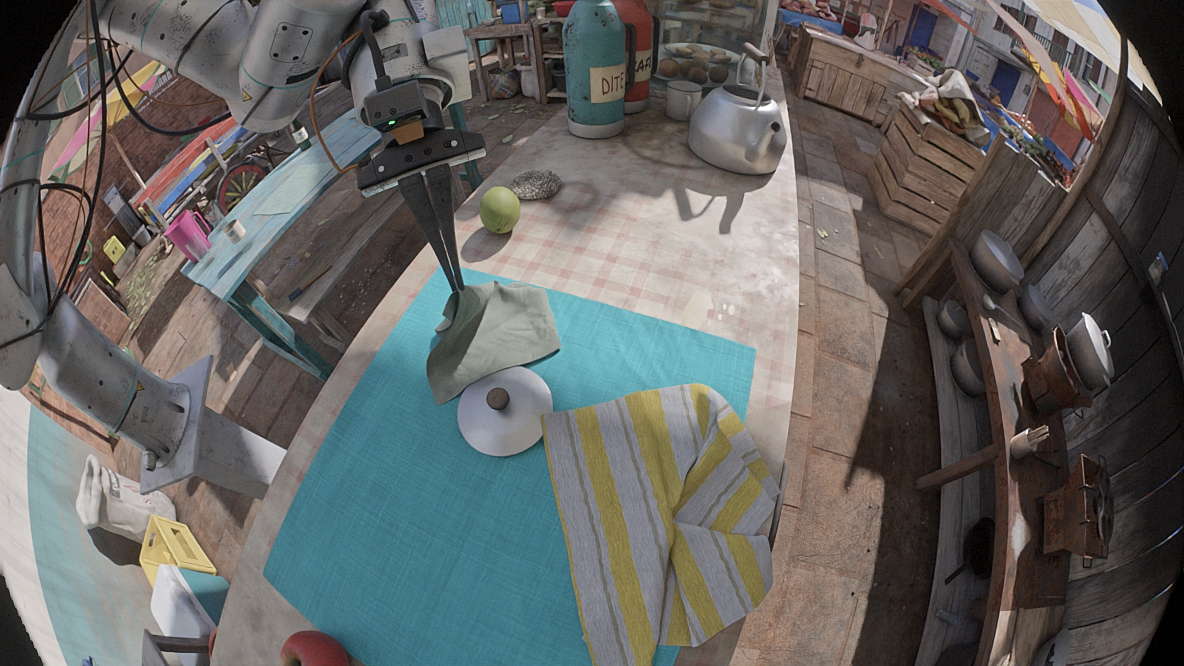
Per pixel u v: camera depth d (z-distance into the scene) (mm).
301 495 317
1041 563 425
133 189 2259
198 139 1676
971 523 852
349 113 1330
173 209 1448
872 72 2309
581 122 615
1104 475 282
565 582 283
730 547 282
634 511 307
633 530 295
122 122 1473
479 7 3253
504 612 269
